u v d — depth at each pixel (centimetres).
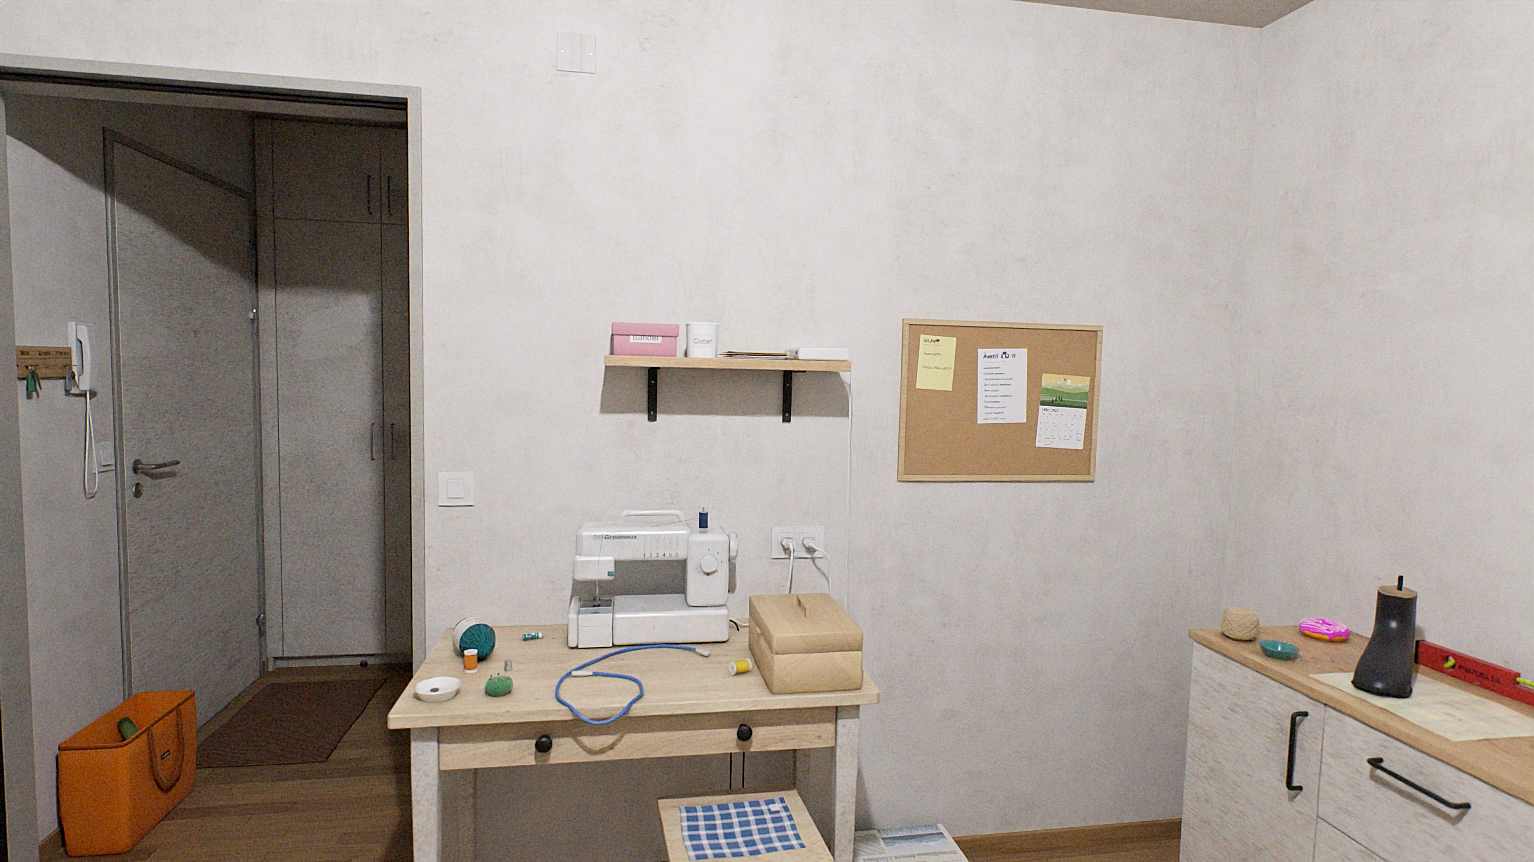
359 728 313.5
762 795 185.8
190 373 299.7
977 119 223.7
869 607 229.3
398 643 375.6
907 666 232.8
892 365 224.9
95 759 227.0
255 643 355.1
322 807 257.9
